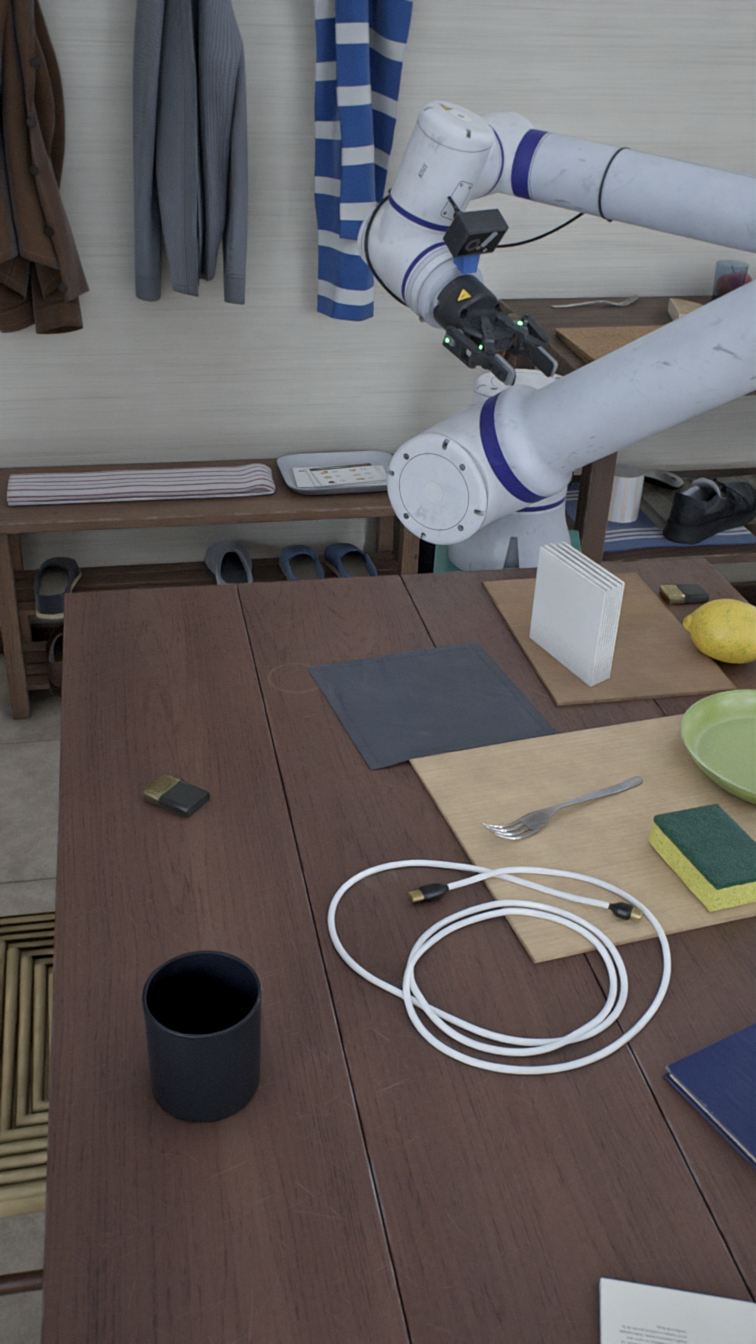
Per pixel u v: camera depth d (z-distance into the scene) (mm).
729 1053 913
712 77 2529
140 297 2459
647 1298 752
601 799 1191
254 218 2496
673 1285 766
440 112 1537
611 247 2667
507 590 1569
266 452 2753
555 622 1406
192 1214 796
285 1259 772
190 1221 792
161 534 2805
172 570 2747
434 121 1526
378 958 1000
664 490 2766
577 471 2927
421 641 1455
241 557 2656
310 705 1325
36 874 2216
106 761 1223
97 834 1124
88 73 2309
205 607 1509
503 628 1490
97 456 2684
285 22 2329
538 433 1607
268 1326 735
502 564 1911
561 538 1938
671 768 1240
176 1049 819
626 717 1327
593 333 2392
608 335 2384
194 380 2640
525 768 1231
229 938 1014
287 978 978
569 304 2627
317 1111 869
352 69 2278
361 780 1211
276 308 2595
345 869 1094
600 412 1549
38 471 2631
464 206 1604
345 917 1041
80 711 1300
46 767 2499
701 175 1533
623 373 1520
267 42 2340
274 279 2564
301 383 2688
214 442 2718
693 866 1065
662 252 2695
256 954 999
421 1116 868
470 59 2423
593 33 2442
